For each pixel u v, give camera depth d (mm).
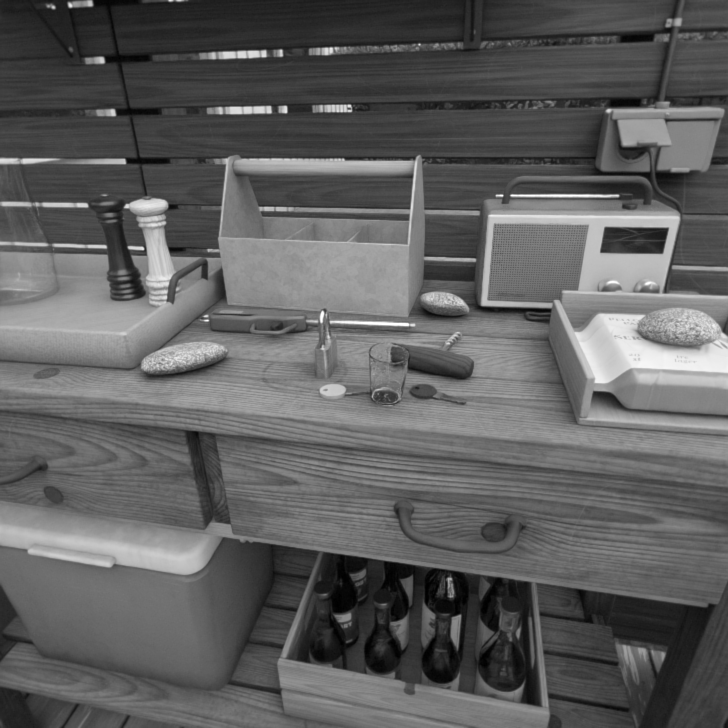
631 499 476
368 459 516
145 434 561
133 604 815
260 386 553
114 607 830
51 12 838
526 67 742
